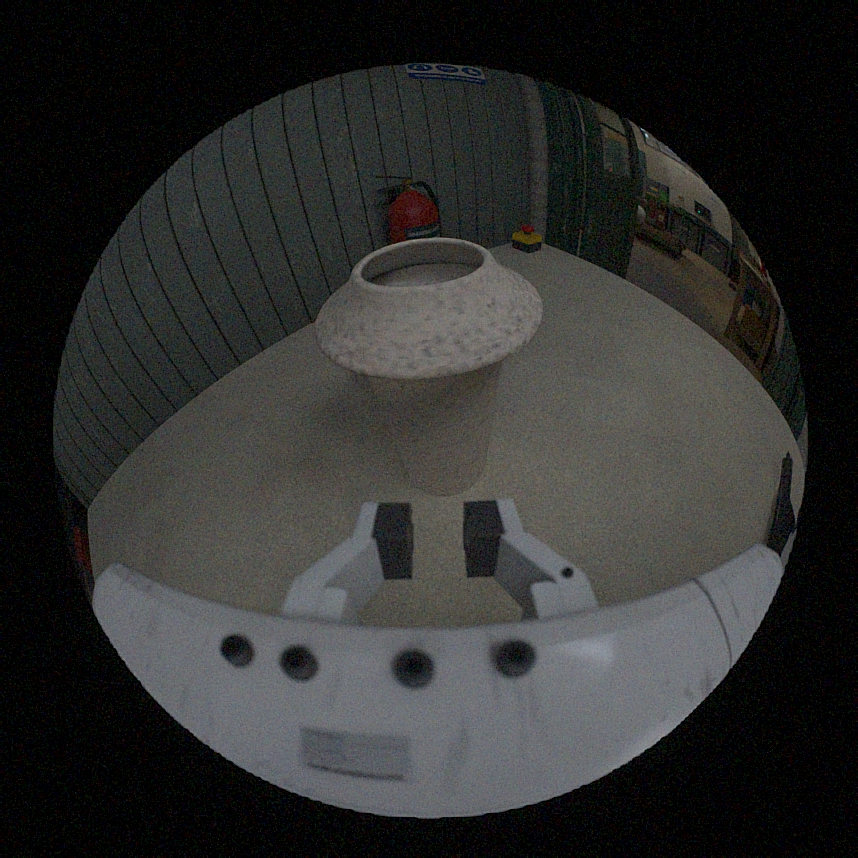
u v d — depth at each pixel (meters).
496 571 0.082
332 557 0.070
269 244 0.703
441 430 0.275
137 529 0.402
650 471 0.383
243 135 0.356
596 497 0.375
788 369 0.525
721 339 1.711
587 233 1.121
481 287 0.184
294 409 0.523
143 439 0.775
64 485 1.601
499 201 1.031
